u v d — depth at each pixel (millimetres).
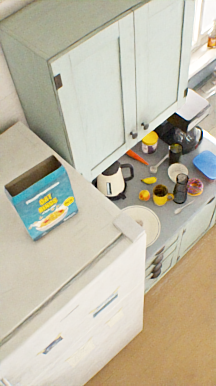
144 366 2693
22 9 1345
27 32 1272
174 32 1561
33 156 1587
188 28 1599
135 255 1460
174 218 2233
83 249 1377
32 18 1311
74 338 1609
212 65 2697
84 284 1319
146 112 1803
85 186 1500
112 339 2215
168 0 1382
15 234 1424
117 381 2654
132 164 2429
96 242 1387
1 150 1615
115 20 1271
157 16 1414
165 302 2912
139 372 2675
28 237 1414
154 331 2812
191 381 2612
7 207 1481
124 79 1516
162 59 1629
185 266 3038
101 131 1652
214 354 2691
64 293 1309
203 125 2785
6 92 1573
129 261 1454
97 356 2242
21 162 1577
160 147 2477
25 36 1262
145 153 2456
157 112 1896
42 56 1203
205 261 3044
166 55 1631
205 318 2827
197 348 2724
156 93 1775
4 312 1284
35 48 1226
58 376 1879
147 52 1506
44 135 1704
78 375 2231
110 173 2147
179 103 1984
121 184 2263
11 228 1437
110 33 1286
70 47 1217
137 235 1375
